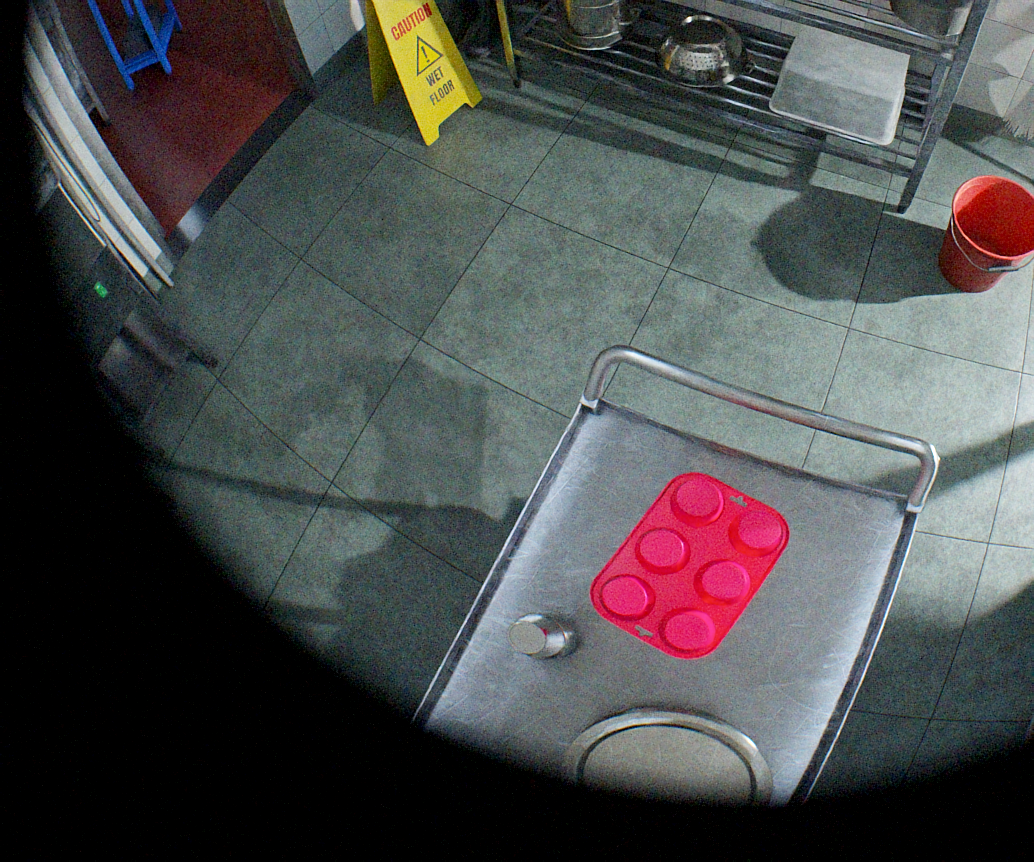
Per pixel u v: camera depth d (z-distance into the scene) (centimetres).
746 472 76.6
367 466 131.8
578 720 46.0
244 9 265.6
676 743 42.9
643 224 204.7
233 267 166.2
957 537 134.6
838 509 73.0
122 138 192.7
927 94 238.9
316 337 156.8
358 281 174.3
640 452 77.4
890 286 194.5
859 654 56.6
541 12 246.0
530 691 48.2
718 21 232.0
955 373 172.7
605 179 216.3
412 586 109.1
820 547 68.8
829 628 59.7
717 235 204.2
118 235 130.5
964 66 170.5
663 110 241.8
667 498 72.6
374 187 201.6
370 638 92.9
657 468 75.9
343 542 112.5
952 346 179.5
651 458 76.9
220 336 146.5
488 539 124.9
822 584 64.6
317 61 224.6
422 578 111.7
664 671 53.7
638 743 42.3
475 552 121.3
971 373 172.7
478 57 251.7
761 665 55.3
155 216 170.7
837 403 165.2
